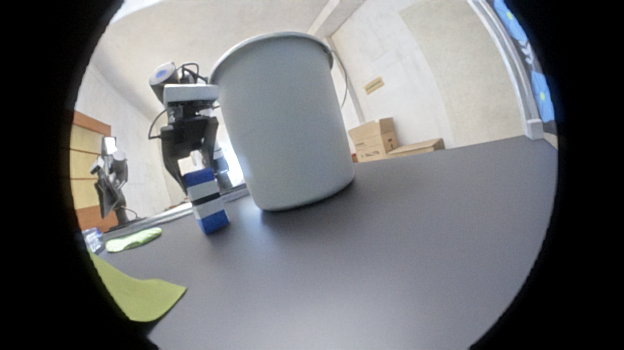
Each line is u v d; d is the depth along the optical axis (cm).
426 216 9.9
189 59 148.4
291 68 21.4
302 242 13.1
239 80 21.0
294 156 22.1
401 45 121.1
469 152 17.8
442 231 7.4
